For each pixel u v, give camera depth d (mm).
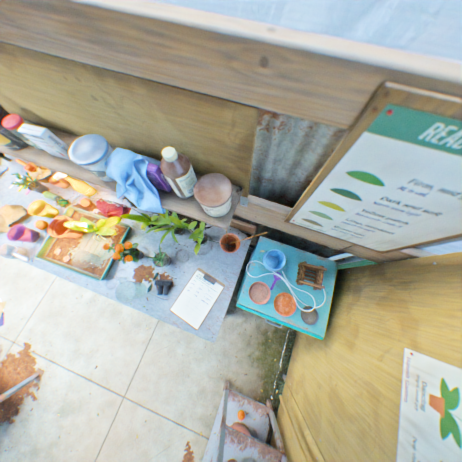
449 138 319
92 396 1668
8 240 1244
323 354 1183
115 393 1674
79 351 1780
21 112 828
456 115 288
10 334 1833
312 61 296
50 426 1604
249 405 1523
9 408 1645
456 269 613
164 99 474
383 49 279
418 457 540
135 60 402
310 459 974
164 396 1662
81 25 373
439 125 307
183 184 626
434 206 473
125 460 1529
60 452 1549
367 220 638
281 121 521
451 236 561
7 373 1727
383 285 894
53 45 440
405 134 338
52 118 778
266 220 993
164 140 641
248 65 334
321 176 519
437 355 582
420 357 626
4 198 1346
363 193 521
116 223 1164
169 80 418
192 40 328
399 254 814
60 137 831
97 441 1569
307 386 1236
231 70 352
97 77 484
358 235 762
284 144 610
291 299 1101
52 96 633
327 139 523
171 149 539
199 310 1090
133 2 327
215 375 1708
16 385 1697
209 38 316
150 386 1686
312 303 1100
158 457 1532
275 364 1730
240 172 658
